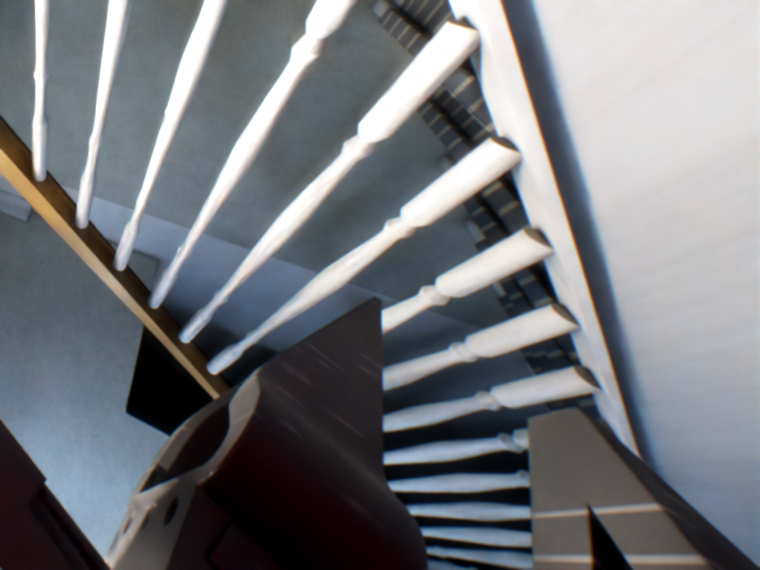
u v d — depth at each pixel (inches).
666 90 10.47
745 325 13.34
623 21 10.00
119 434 54.51
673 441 17.76
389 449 89.27
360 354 2.65
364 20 37.42
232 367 97.19
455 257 49.71
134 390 144.39
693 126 10.69
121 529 2.54
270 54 43.39
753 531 19.14
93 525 46.77
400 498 103.78
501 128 13.74
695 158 11.11
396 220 17.39
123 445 53.46
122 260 29.20
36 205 28.40
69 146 69.15
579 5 10.15
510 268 15.92
